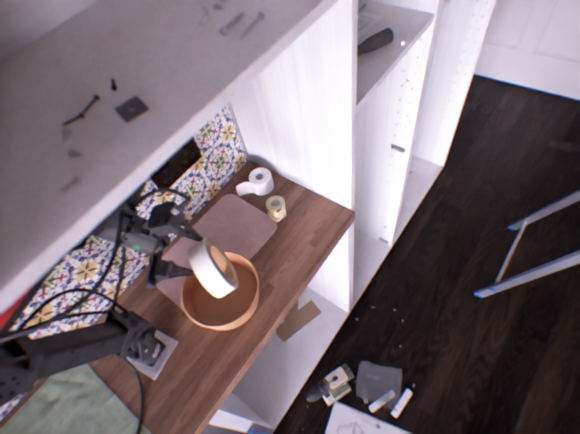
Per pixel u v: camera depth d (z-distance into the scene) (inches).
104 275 19.94
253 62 16.66
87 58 19.10
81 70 18.52
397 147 49.16
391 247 71.27
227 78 16.28
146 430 29.68
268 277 35.66
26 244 12.66
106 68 18.27
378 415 58.90
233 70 16.55
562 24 80.03
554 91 90.69
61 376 33.23
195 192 39.45
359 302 69.59
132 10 21.40
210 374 31.41
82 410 31.30
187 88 16.31
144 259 37.60
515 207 75.74
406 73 40.01
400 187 55.37
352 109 27.66
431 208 78.59
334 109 28.66
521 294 65.97
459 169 83.13
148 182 33.55
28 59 19.99
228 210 40.77
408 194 76.87
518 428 55.25
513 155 83.04
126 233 23.21
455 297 67.42
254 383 60.77
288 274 35.51
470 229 74.52
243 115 37.85
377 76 29.78
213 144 38.41
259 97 33.69
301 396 62.12
